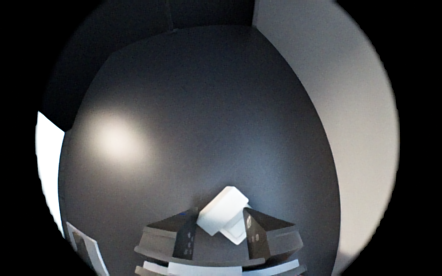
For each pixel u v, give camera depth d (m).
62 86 0.533
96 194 0.207
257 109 0.293
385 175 0.071
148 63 0.379
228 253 0.178
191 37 0.449
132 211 0.204
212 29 0.487
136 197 0.216
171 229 0.074
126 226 0.188
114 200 0.208
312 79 0.283
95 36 0.394
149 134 0.269
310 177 0.231
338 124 0.220
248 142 0.262
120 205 0.206
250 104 0.298
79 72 0.574
